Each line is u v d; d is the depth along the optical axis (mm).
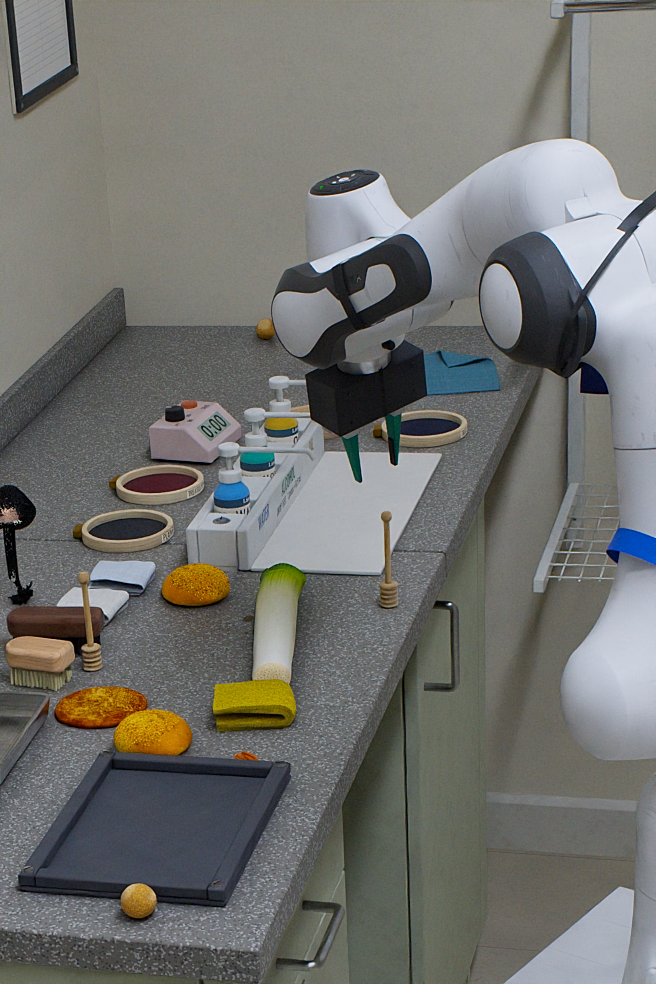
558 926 3650
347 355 2207
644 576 1815
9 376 3200
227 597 2620
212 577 2596
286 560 2686
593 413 3487
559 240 1818
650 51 3213
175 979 2007
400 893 2949
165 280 3586
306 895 2292
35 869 2064
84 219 3453
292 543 2731
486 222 1930
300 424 2966
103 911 2023
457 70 3302
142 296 3610
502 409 3106
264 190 3471
